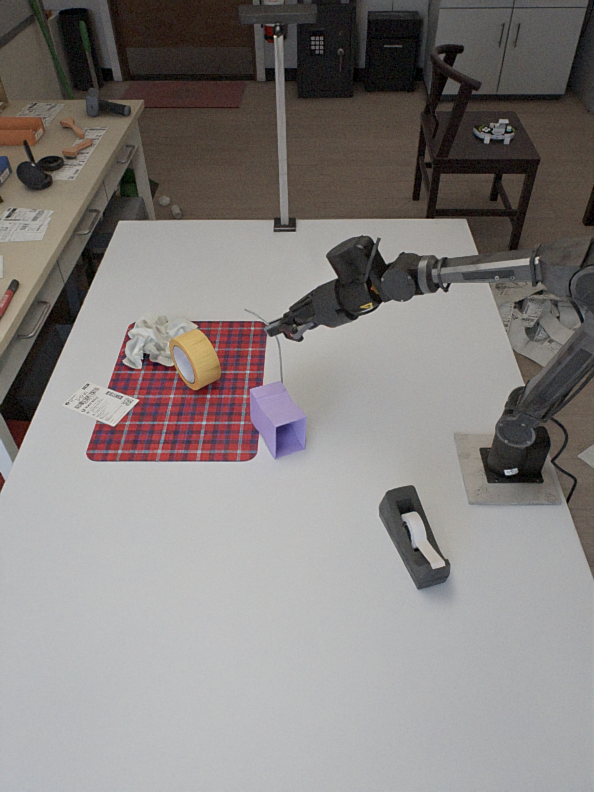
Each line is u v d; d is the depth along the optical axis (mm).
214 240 1693
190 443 1170
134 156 2393
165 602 946
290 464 1134
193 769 785
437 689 850
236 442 1170
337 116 4180
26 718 830
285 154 1592
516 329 2467
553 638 899
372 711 831
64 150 1929
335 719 825
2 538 1030
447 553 1000
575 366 893
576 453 2071
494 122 2940
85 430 1200
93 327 1428
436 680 859
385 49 4289
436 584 959
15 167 1910
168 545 1017
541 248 848
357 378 1295
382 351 1356
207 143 3892
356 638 902
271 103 4364
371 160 3689
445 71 2539
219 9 4470
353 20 4089
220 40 4606
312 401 1249
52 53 2950
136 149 2374
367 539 1020
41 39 2952
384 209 3266
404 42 4256
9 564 995
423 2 4318
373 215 3222
